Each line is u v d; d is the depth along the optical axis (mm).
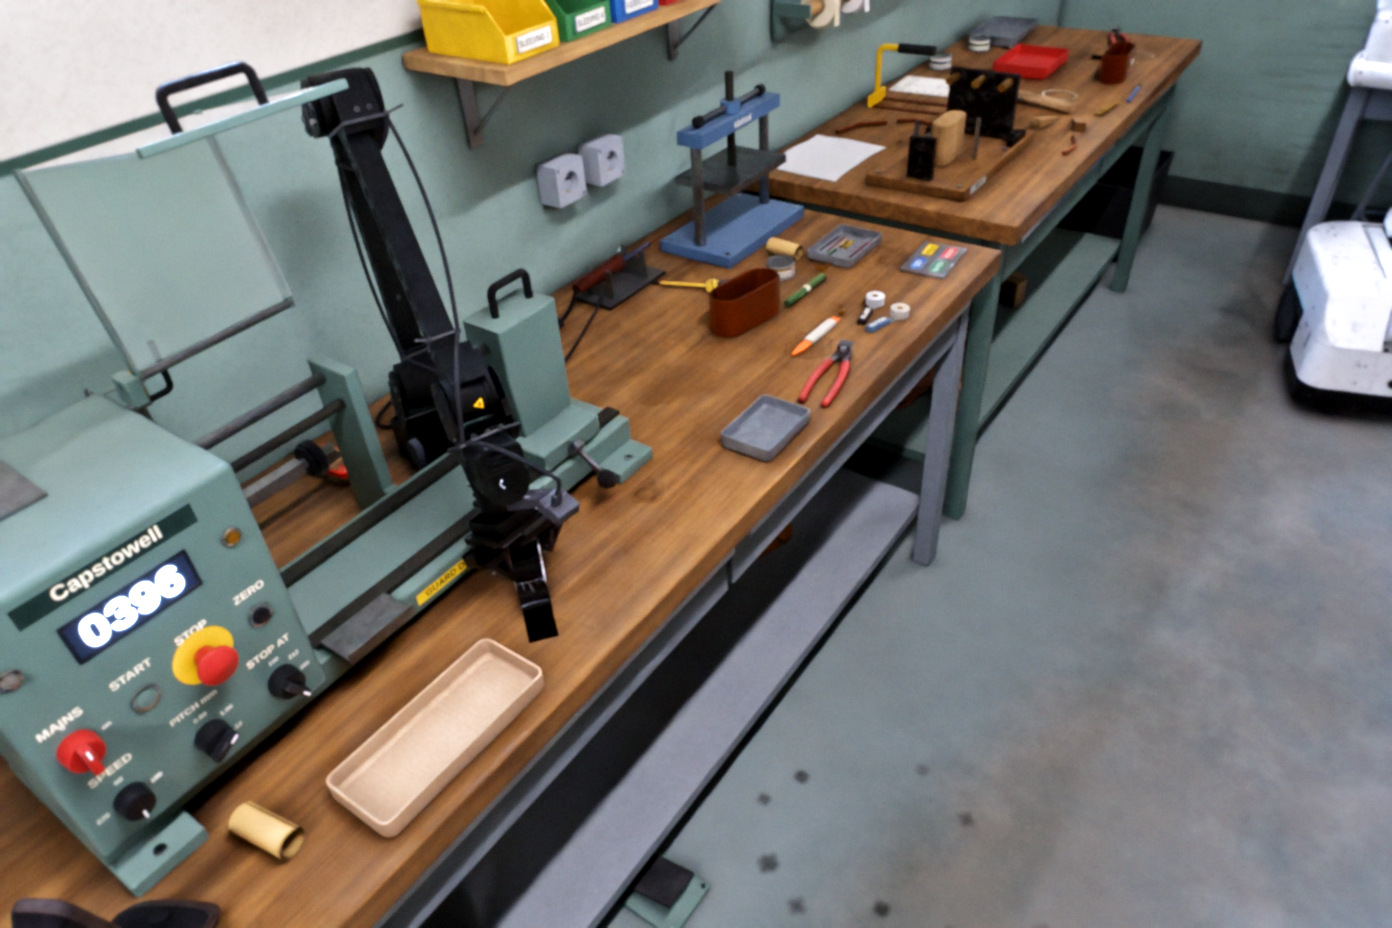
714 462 1441
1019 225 2014
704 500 1371
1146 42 3012
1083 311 3411
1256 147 3769
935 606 2330
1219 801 1877
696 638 2055
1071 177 2231
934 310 1766
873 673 2178
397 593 1171
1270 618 2238
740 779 1980
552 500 1094
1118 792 1905
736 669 1981
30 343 1167
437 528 1264
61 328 1190
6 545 799
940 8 2977
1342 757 1938
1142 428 2846
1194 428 2831
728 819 1909
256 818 965
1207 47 3687
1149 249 3761
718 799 1946
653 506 1367
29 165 1106
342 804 1001
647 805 1742
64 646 803
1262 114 3698
